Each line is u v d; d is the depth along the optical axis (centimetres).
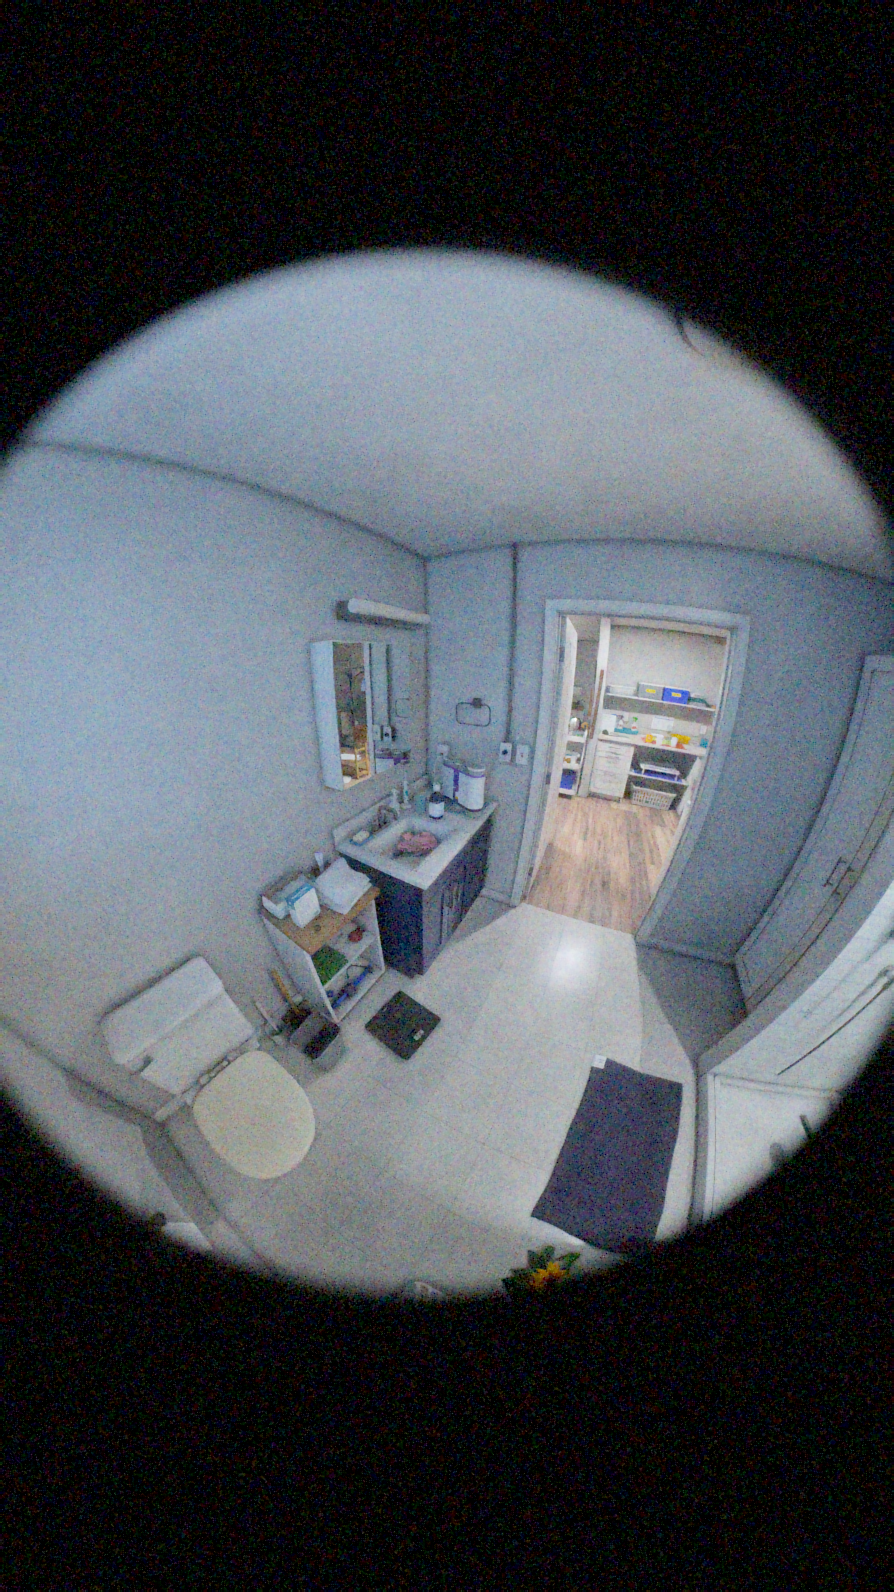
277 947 117.0
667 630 309.2
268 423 44.4
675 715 337.7
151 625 61.7
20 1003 33.0
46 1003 39.7
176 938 80.5
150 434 34.2
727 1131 48.4
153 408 27.5
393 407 45.2
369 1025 127.0
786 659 82.7
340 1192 54.5
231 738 92.4
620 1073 91.8
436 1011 137.4
